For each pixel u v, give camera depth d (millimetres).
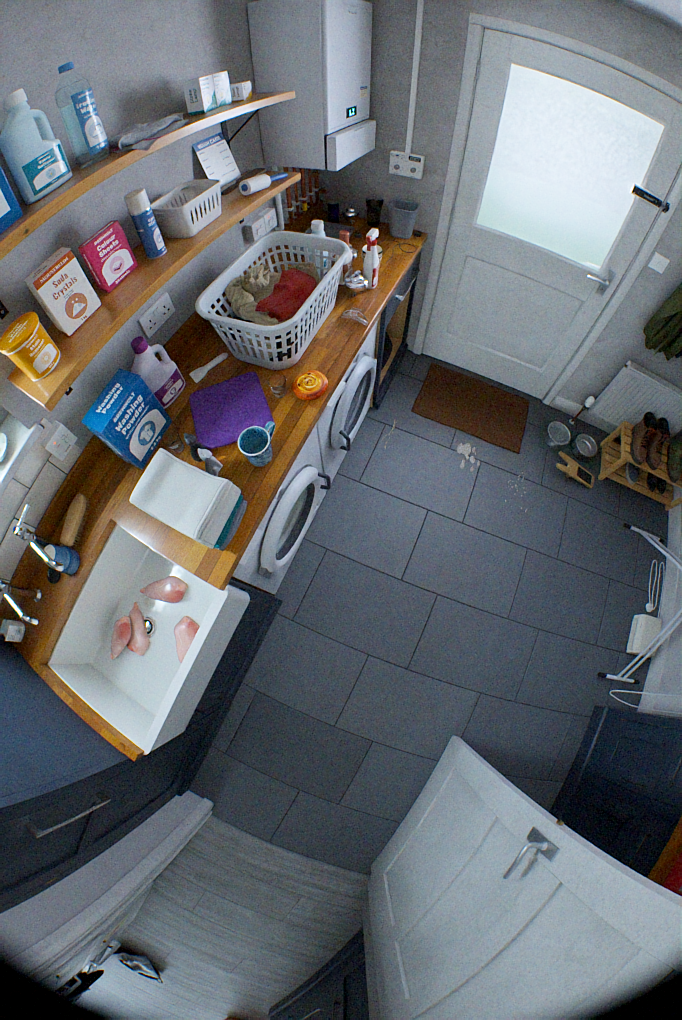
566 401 2105
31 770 312
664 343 1291
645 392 1622
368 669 1498
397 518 1861
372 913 614
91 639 906
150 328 1040
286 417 1076
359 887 857
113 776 519
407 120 1133
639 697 1289
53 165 390
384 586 1693
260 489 966
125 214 740
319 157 1052
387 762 1264
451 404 2197
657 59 395
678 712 919
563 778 1124
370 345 1600
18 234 361
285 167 1183
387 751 1293
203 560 869
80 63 323
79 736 539
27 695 533
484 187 1289
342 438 1563
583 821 797
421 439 2085
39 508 808
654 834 417
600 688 1359
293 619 1612
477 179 1262
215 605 852
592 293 1447
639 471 1904
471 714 1371
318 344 1218
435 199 1436
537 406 2212
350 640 1566
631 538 1764
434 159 1258
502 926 228
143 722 767
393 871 787
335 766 1254
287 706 1403
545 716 1325
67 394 815
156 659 950
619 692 1329
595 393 1942
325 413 1343
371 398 2109
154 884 719
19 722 418
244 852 957
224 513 800
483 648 1530
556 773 1147
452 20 650
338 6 544
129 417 869
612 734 1067
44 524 829
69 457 885
